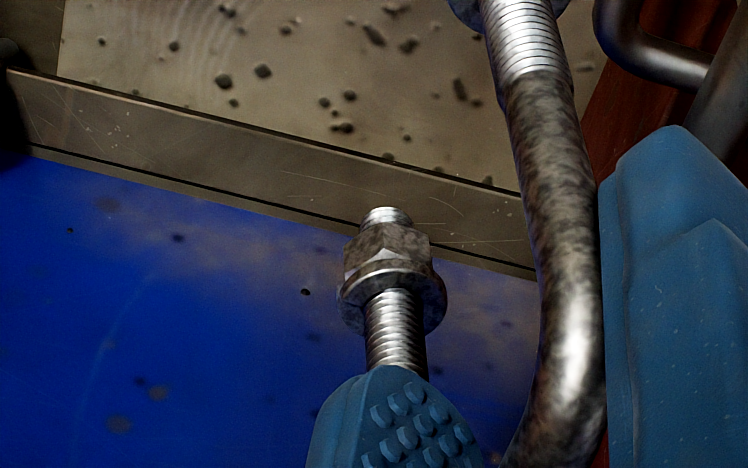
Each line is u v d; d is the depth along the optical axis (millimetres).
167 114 391
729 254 118
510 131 162
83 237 383
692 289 116
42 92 390
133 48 392
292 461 339
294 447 343
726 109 155
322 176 399
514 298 407
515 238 406
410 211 404
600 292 137
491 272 414
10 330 349
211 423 342
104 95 389
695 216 131
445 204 401
